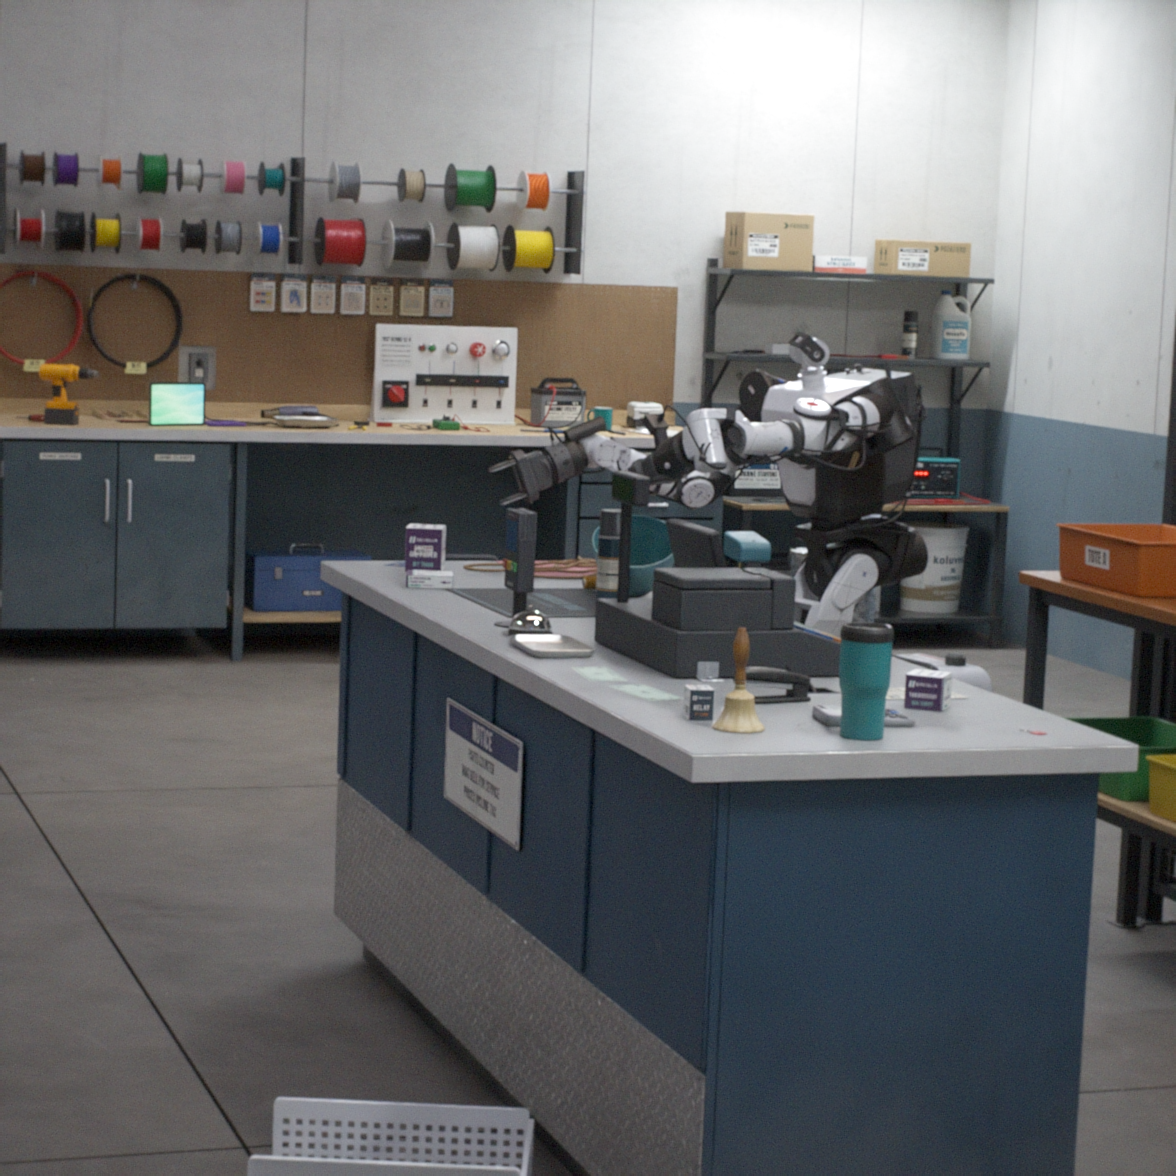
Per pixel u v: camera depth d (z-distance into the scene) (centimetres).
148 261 1131.9
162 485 1073.7
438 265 1170.1
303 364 1155.1
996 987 441.3
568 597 593.4
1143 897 721.3
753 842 424.8
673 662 489.1
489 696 532.6
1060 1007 445.4
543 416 1168.0
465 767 546.9
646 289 1198.0
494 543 1192.9
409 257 1149.7
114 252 1127.2
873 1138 437.8
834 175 1221.0
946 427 1252.8
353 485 1170.2
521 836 516.1
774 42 1204.5
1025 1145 446.6
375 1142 466.2
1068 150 1186.2
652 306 1200.4
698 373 1212.7
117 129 1121.4
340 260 1140.1
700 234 1204.9
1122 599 650.1
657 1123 446.1
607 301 1193.2
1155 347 1118.4
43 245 1118.0
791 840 426.8
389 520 1177.0
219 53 1130.4
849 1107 435.7
